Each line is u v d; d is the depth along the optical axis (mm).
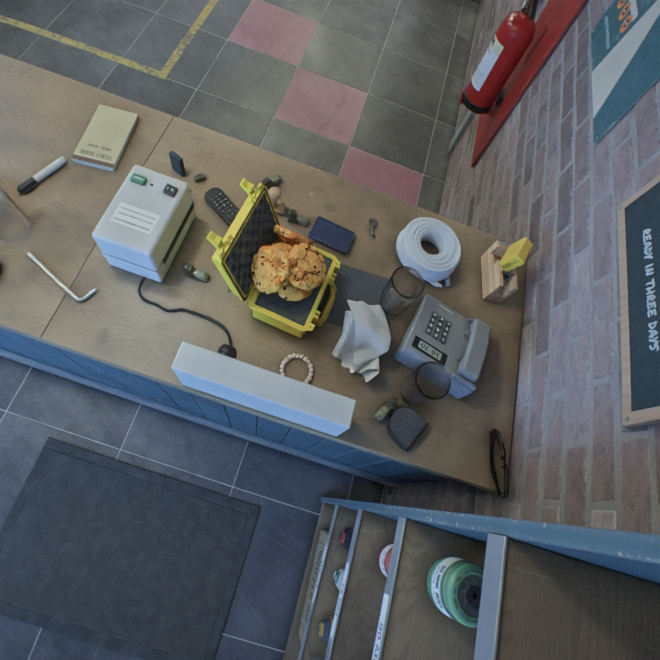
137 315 887
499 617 413
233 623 1505
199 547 1567
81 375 1486
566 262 967
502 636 410
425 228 1055
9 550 1444
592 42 1166
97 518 1534
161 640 1440
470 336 951
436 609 697
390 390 939
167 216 846
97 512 1541
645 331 651
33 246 895
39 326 839
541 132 1338
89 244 922
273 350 919
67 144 1003
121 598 1461
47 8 2386
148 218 835
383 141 2514
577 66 1225
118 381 1335
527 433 911
